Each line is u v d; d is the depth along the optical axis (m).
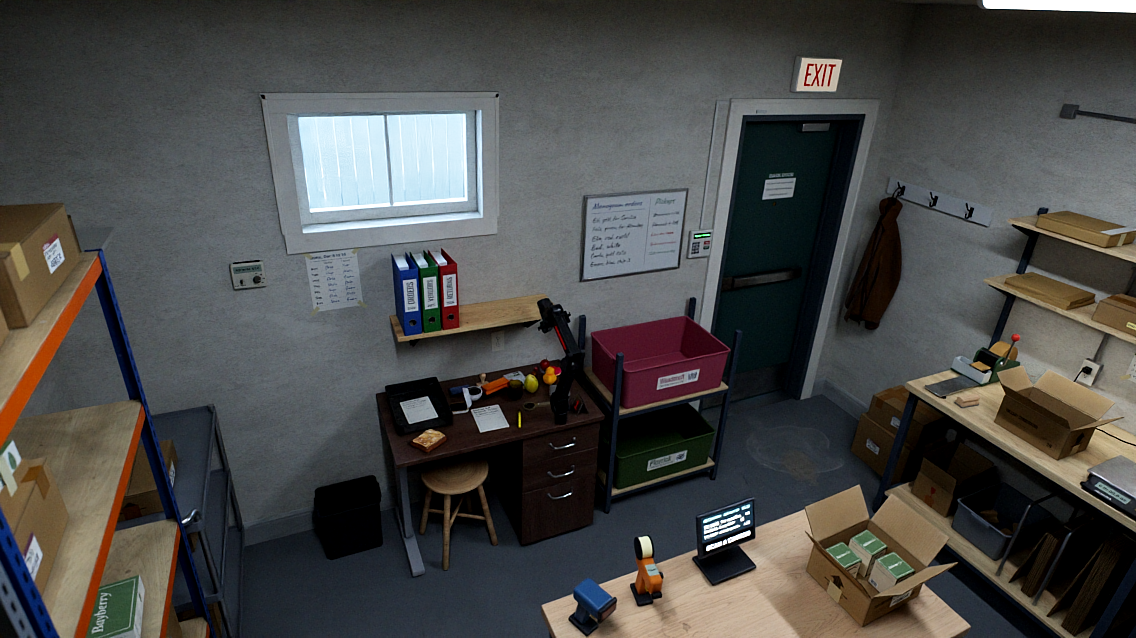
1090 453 2.780
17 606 0.949
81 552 1.301
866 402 4.387
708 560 2.071
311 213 2.745
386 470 3.342
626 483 3.483
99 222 2.338
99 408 1.743
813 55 3.460
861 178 3.986
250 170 2.488
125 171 2.310
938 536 1.970
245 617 2.784
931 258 3.778
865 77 3.689
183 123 2.328
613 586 1.976
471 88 2.734
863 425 3.999
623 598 1.937
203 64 2.282
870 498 3.722
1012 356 3.318
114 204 2.336
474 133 2.916
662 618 1.879
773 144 3.758
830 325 4.485
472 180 3.003
